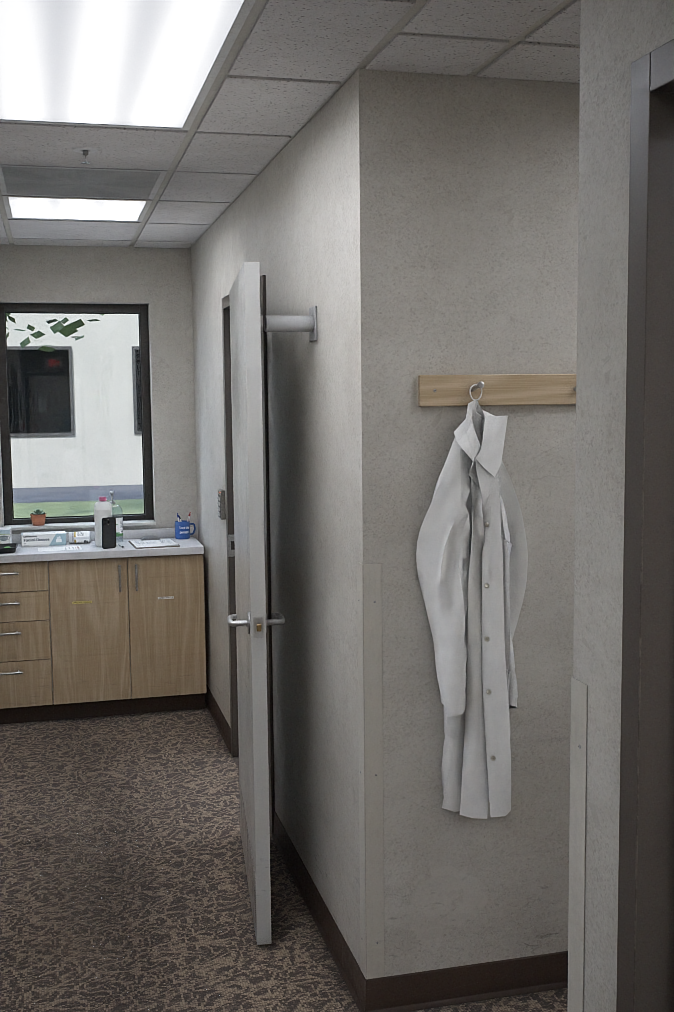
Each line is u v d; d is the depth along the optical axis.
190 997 3.095
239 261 4.539
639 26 1.457
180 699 5.912
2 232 5.374
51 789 4.745
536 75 2.798
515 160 2.866
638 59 1.439
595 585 1.632
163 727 5.613
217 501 5.404
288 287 3.635
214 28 2.423
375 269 2.804
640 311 1.457
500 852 3.049
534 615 3.005
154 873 3.900
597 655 1.634
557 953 3.120
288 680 3.869
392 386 2.845
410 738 2.951
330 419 3.150
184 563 5.766
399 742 2.945
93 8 2.289
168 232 5.435
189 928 3.495
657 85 1.397
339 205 2.970
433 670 2.948
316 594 3.401
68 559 5.596
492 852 3.043
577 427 1.670
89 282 5.931
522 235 2.891
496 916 3.065
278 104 3.051
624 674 1.533
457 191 2.837
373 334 2.819
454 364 2.880
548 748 3.054
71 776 4.904
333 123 3.000
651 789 1.515
